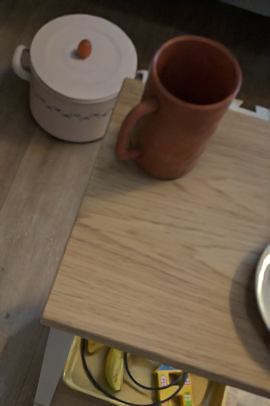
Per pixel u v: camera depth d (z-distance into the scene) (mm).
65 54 1054
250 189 495
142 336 443
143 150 470
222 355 442
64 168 1135
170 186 491
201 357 441
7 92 1188
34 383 984
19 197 1106
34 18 1260
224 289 461
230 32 1284
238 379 437
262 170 503
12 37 1238
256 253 475
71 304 448
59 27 1075
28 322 1021
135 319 448
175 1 1305
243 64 1255
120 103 517
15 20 1255
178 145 444
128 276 460
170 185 491
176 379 829
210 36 1276
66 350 536
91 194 483
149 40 1261
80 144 1156
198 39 423
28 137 1154
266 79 1245
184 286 460
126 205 482
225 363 440
